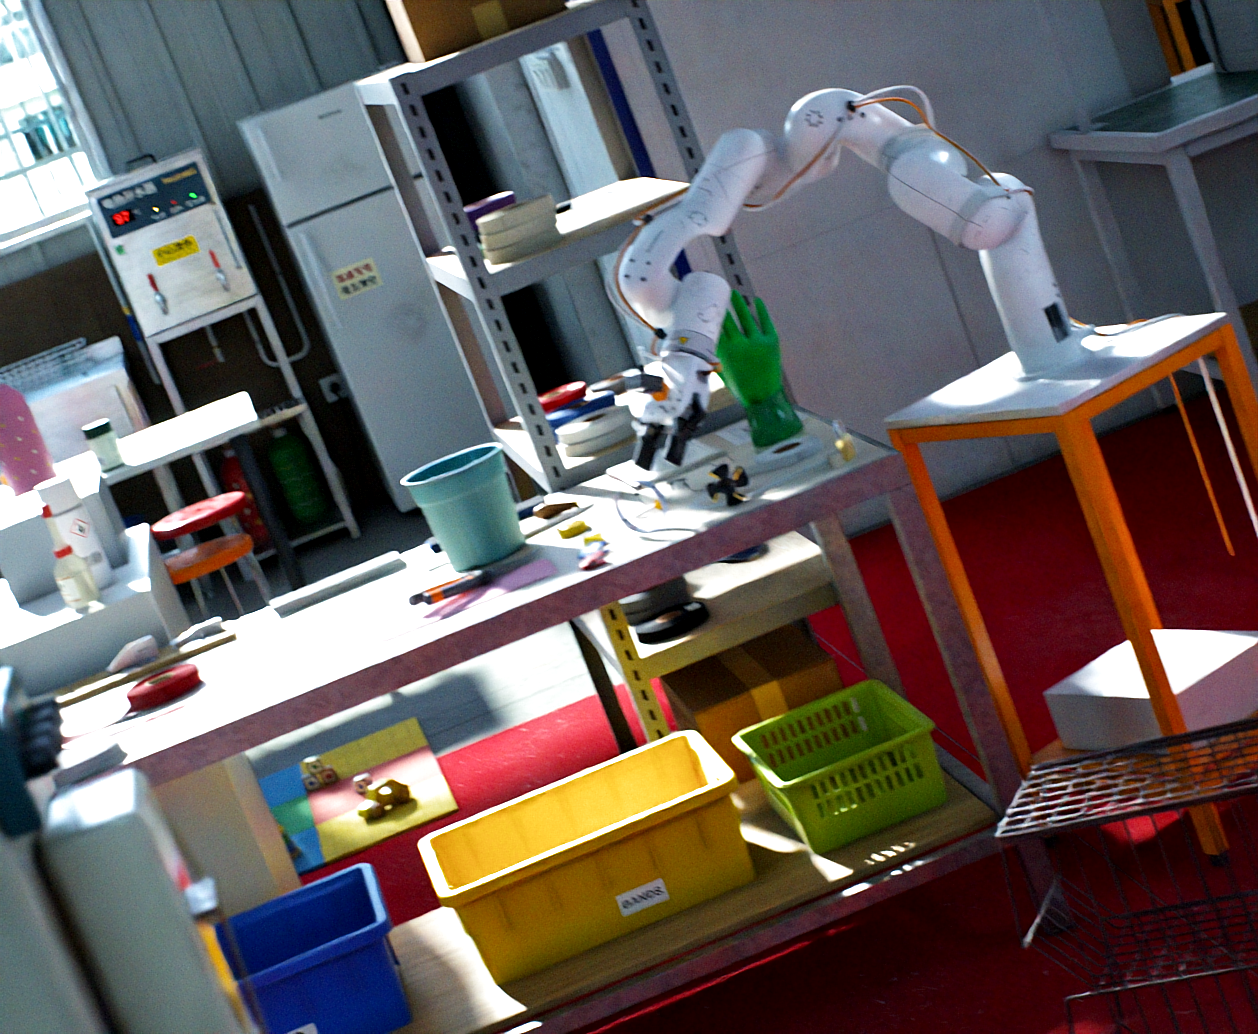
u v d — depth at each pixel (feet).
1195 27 33.494
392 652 12.811
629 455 15.234
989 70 22.449
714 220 13.672
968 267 22.659
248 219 31.926
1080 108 21.733
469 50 14.775
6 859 4.666
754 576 16.271
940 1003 13.229
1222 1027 11.934
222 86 32.109
